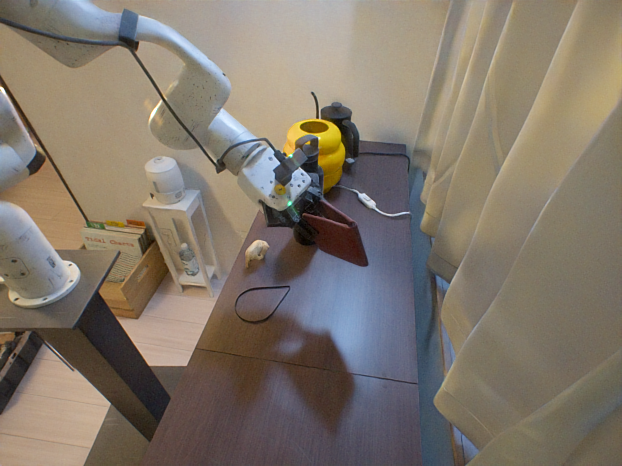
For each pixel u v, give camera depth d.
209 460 0.514
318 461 0.516
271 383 0.601
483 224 0.501
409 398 0.587
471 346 0.432
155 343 1.636
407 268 0.806
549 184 0.384
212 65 0.489
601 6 0.309
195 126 0.513
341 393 0.591
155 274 1.837
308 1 1.003
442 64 0.867
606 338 0.294
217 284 1.905
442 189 0.763
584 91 0.335
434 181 0.770
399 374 0.617
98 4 1.101
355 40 1.052
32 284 0.680
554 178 0.377
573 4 0.397
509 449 0.332
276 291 0.749
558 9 0.410
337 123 1.032
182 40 0.460
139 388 1.041
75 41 0.385
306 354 0.642
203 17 1.076
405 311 0.717
